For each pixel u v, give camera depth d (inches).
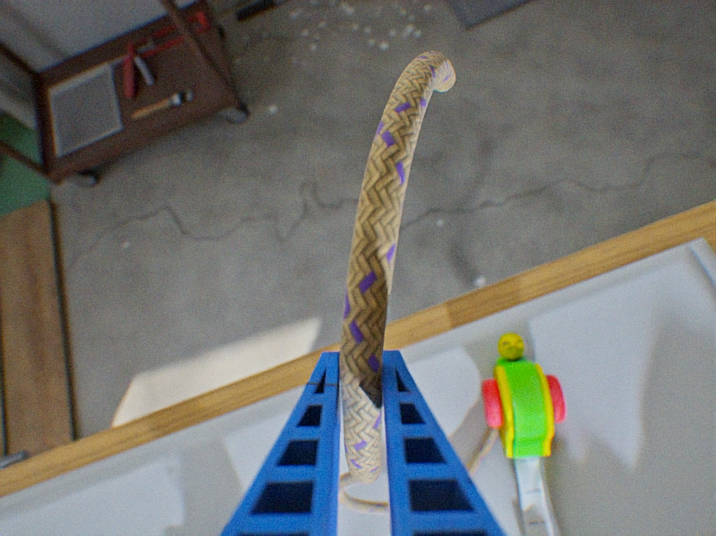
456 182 53.73
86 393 55.13
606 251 19.05
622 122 51.94
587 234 49.16
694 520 15.90
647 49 53.88
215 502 19.16
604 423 17.26
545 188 51.48
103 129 59.67
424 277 51.23
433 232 52.53
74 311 58.73
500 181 52.73
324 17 64.60
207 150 61.93
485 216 51.89
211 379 52.62
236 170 60.12
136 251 59.52
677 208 48.14
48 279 60.14
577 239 49.21
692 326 17.62
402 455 3.32
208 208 59.28
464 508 3.07
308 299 53.12
